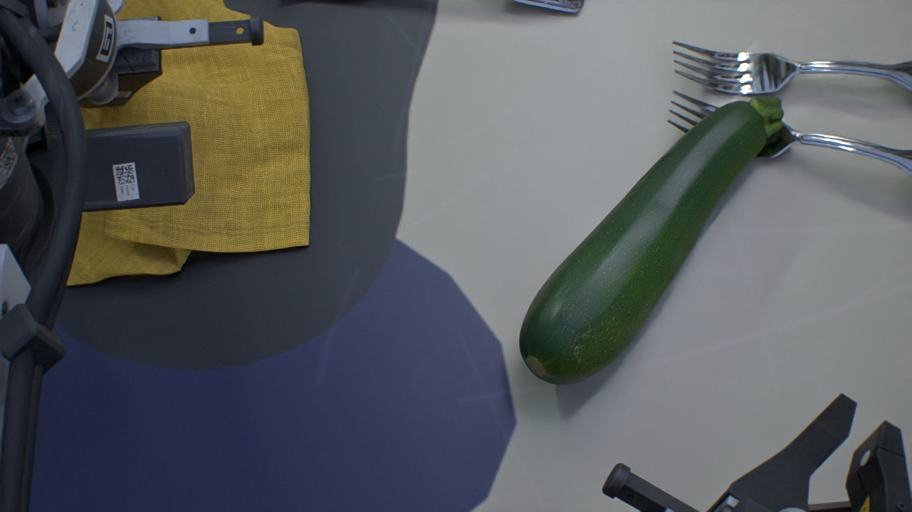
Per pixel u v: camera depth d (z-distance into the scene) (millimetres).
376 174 635
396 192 632
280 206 622
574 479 581
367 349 602
